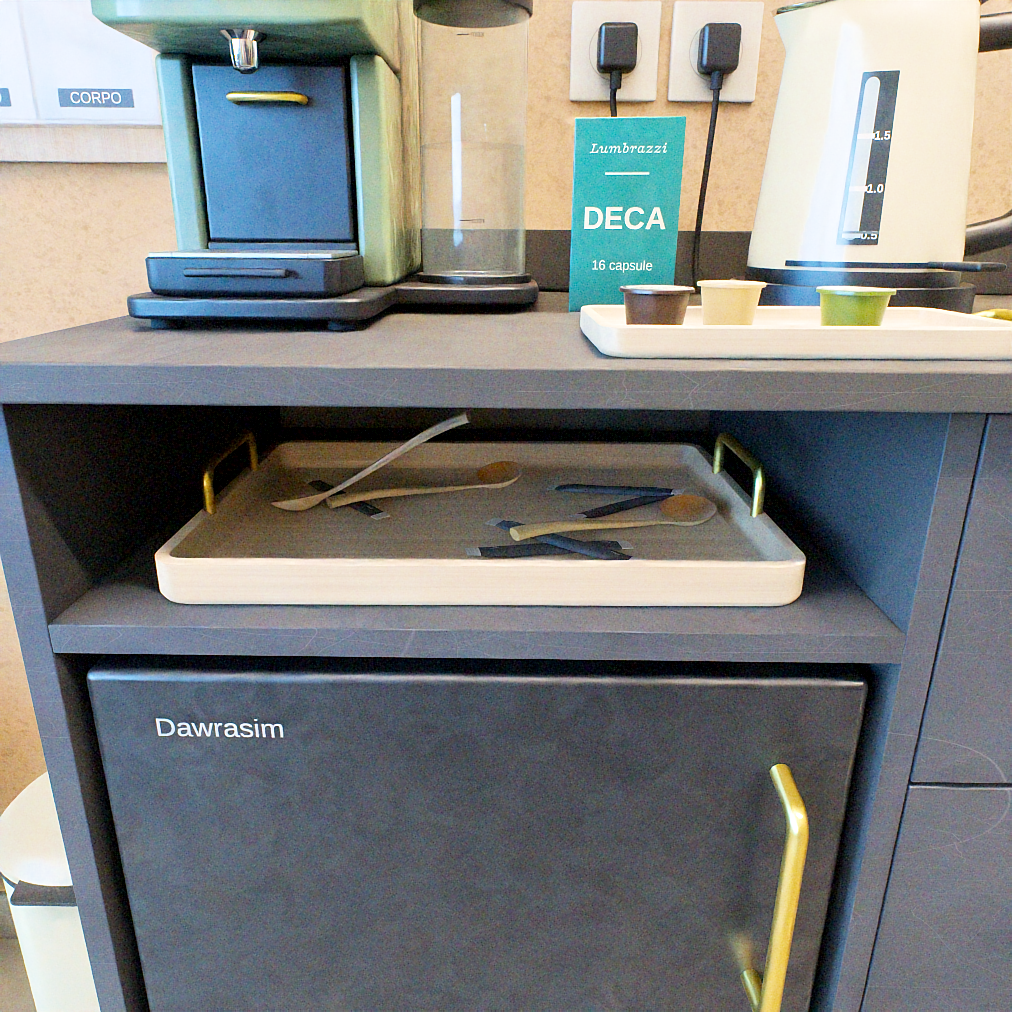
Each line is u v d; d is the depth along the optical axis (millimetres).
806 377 363
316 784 470
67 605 454
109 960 515
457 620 442
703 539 546
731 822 475
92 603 459
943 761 457
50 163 799
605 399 367
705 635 432
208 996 527
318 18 440
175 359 374
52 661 442
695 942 507
